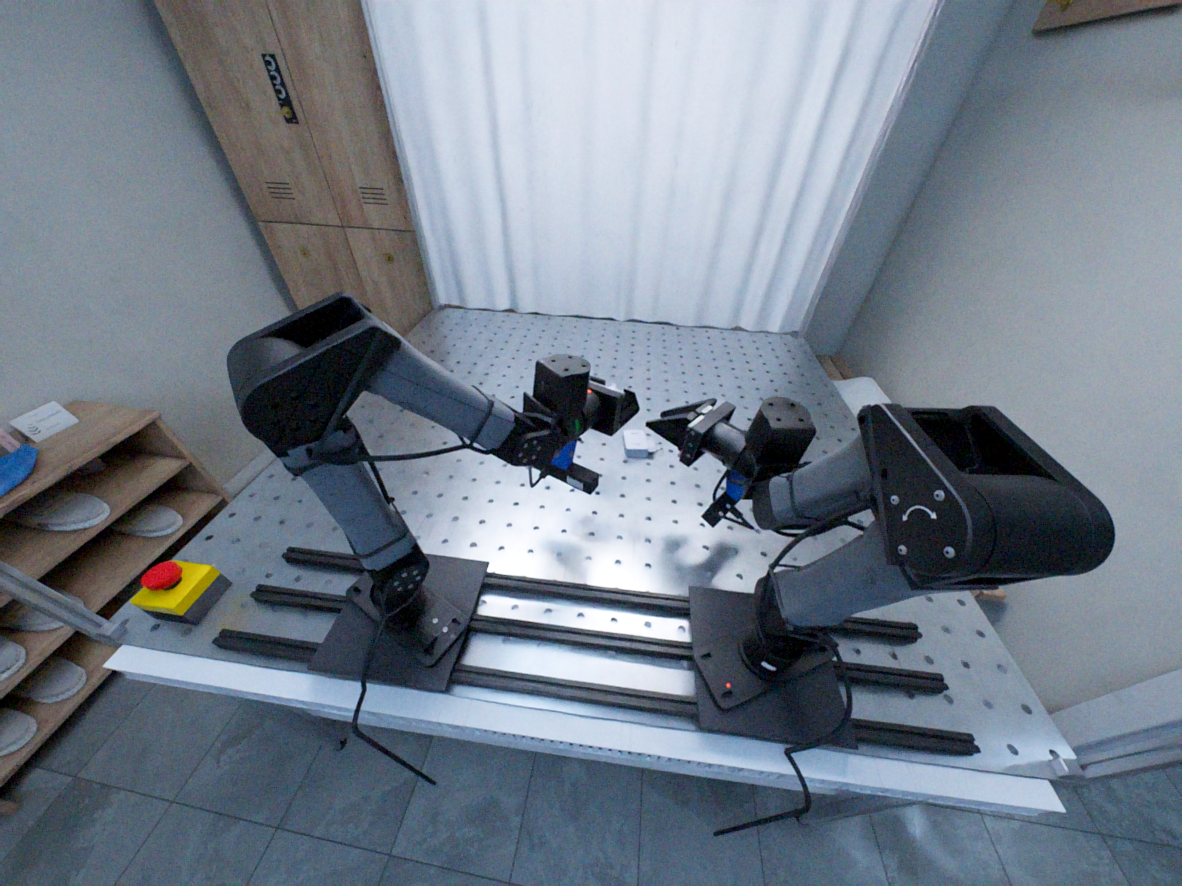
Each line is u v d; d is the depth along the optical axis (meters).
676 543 0.697
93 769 1.017
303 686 0.508
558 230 1.232
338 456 0.323
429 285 1.359
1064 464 0.932
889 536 0.263
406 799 0.999
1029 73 1.139
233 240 1.599
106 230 1.214
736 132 1.018
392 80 1.039
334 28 1.144
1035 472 0.248
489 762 1.062
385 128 1.292
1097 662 0.820
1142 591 0.764
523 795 1.013
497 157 1.122
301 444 0.302
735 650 0.522
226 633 0.532
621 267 1.274
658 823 0.980
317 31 1.153
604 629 0.573
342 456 0.326
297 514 0.711
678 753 0.468
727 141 1.030
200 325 1.517
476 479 0.796
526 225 1.238
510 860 0.924
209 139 1.464
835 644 0.450
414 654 0.505
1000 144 1.214
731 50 0.915
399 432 0.893
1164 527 0.744
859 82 0.933
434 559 0.622
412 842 0.941
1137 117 0.861
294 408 0.285
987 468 0.267
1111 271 0.881
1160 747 0.388
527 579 0.607
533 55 0.967
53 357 1.135
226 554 0.645
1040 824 0.994
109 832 0.931
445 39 0.970
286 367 0.269
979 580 0.253
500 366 1.128
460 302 1.438
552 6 0.913
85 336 1.198
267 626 0.560
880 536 0.286
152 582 0.522
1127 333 0.839
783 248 1.187
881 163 1.536
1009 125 1.189
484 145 1.112
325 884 0.884
